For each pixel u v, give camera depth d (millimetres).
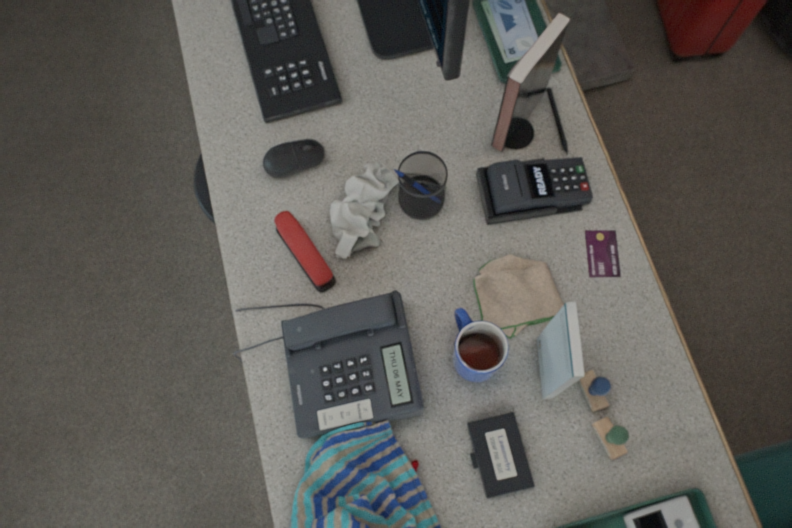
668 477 1028
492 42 1281
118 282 2117
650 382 1074
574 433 1051
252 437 1959
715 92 2298
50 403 2000
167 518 1892
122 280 2119
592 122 1225
